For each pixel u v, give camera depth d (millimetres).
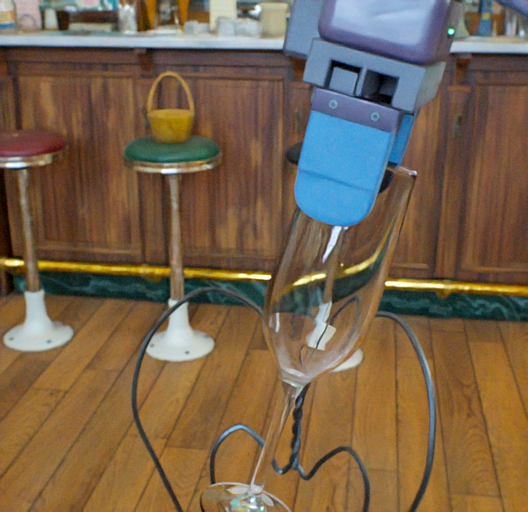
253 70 3050
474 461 2299
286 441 2394
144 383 2730
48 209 3351
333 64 364
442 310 3237
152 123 2664
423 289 3048
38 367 2838
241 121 3112
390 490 2168
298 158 2580
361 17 348
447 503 2116
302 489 2171
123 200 3291
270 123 3099
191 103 2705
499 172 3042
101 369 2825
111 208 3310
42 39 3006
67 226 3365
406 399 2633
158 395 2652
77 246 3398
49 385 2714
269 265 3311
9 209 3364
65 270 3231
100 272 3213
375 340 3056
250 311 3315
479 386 2718
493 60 2904
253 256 3296
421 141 3043
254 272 3131
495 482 2204
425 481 1003
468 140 3028
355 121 365
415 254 3197
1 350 2965
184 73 3081
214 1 3125
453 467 2271
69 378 2762
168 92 3114
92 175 3273
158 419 2510
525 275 3175
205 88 3088
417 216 3143
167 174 2749
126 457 2312
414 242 3181
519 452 2343
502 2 361
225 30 2936
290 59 3002
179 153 2607
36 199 3351
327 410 2565
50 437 2410
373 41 350
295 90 3032
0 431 2441
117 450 2346
